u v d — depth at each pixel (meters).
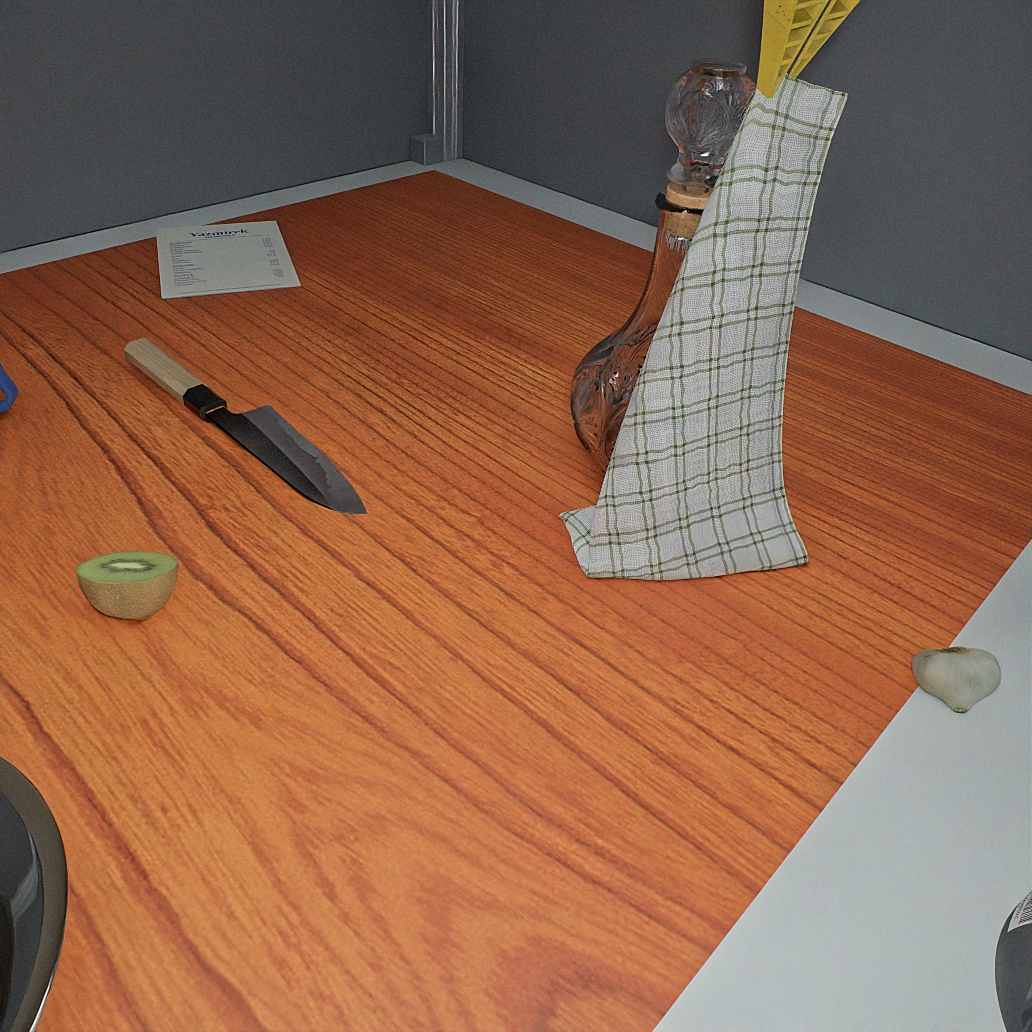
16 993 0.336
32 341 0.806
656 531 0.570
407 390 0.771
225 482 0.649
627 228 1.134
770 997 0.376
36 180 0.957
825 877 0.422
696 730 0.488
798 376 0.830
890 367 0.855
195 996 0.363
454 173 1.282
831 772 0.470
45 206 0.977
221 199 1.129
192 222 1.070
